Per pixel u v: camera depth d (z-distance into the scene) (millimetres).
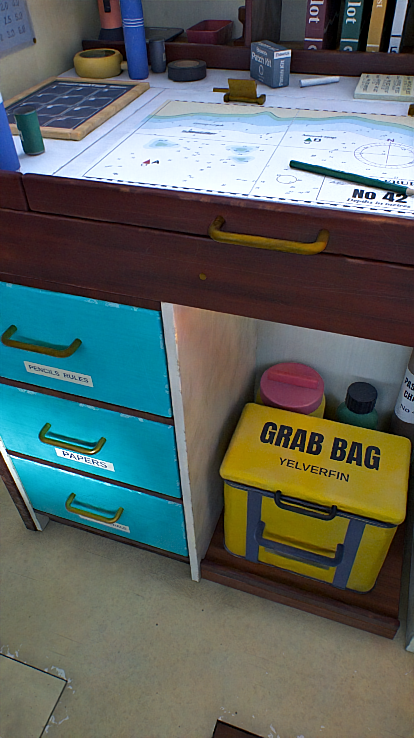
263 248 473
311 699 909
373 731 873
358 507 824
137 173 590
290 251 465
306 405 1012
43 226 586
